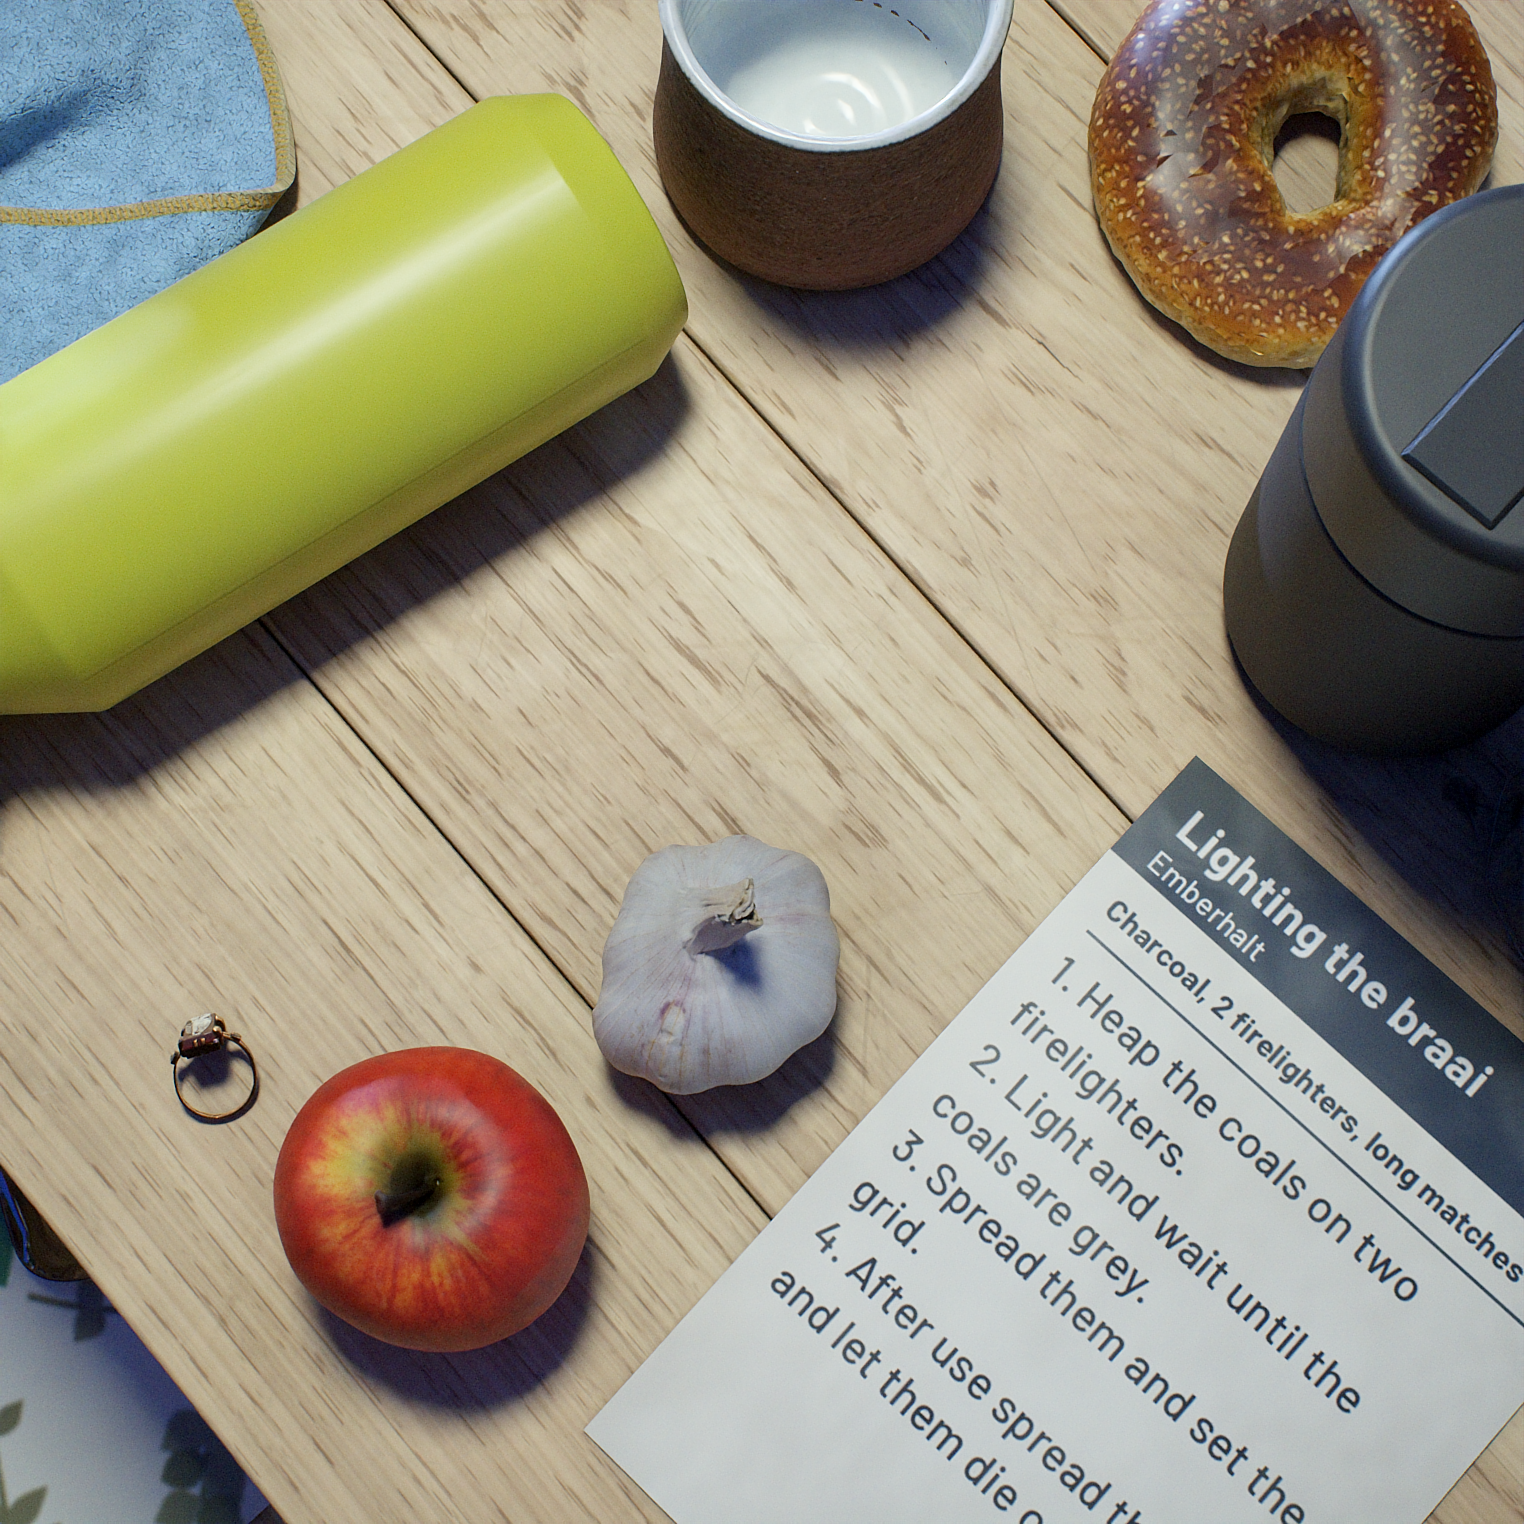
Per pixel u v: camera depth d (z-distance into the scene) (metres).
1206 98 0.744
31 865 0.731
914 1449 0.697
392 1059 0.672
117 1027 0.722
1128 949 0.723
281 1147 0.677
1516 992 0.721
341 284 0.686
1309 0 0.747
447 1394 0.702
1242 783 0.733
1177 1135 0.713
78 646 0.682
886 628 0.743
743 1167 0.713
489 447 0.706
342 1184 0.653
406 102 0.775
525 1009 0.722
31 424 0.681
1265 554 0.674
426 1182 0.663
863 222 0.724
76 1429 0.963
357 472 0.690
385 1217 0.652
